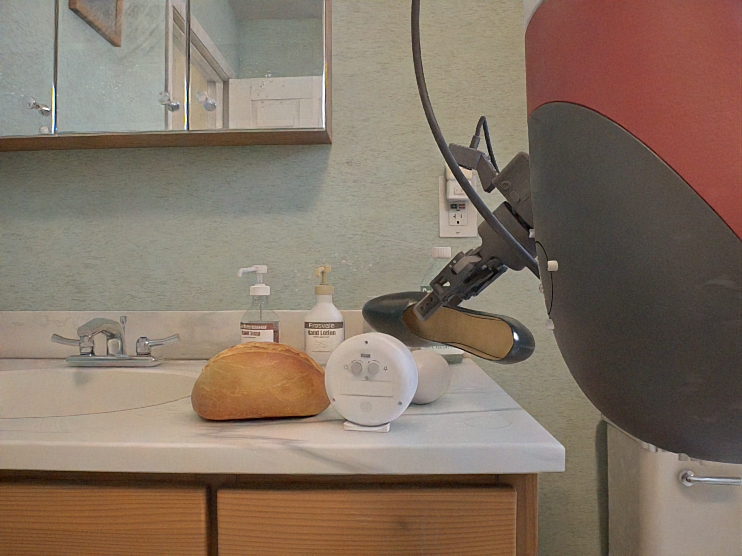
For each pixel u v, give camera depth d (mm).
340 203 1074
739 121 172
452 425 579
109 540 531
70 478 551
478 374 877
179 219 1080
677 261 174
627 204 185
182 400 702
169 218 1080
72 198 1083
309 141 1047
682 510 857
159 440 529
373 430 557
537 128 229
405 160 1071
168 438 535
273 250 1077
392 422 593
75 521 531
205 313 1059
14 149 1066
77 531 531
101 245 1083
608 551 1018
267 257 1078
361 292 1075
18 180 1085
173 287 1082
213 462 517
